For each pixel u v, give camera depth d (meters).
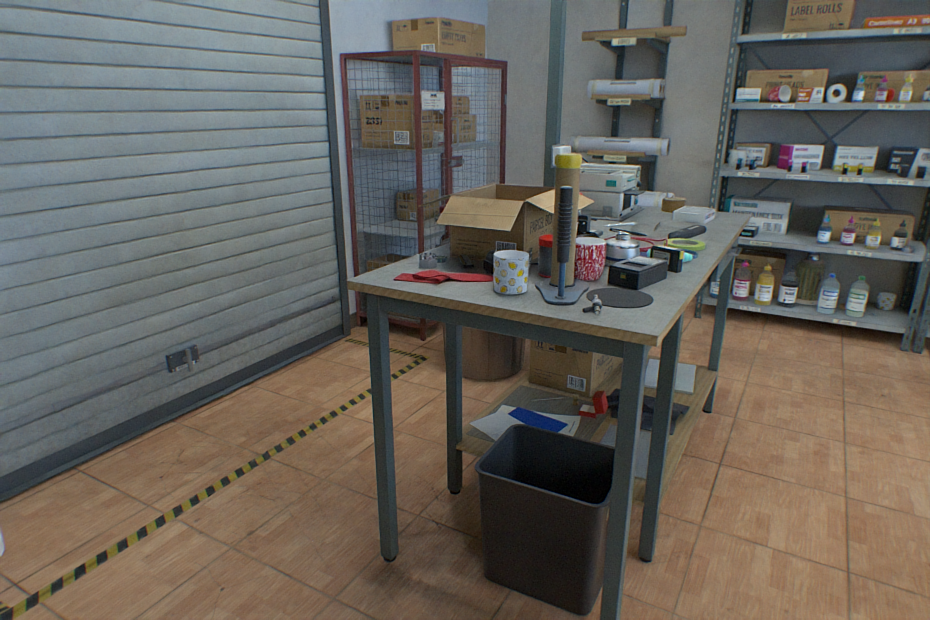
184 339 2.552
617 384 2.413
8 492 2.044
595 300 1.261
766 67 3.567
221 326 2.706
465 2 4.069
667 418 1.594
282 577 1.702
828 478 2.150
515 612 1.585
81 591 1.653
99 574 1.713
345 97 3.179
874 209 3.425
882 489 2.089
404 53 2.932
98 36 2.065
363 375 2.963
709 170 3.906
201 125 2.456
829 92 3.154
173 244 2.434
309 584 1.677
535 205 1.542
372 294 1.491
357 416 2.576
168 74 2.300
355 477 2.156
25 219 1.963
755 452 2.310
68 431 2.194
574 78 4.166
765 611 1.588
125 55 2.151
